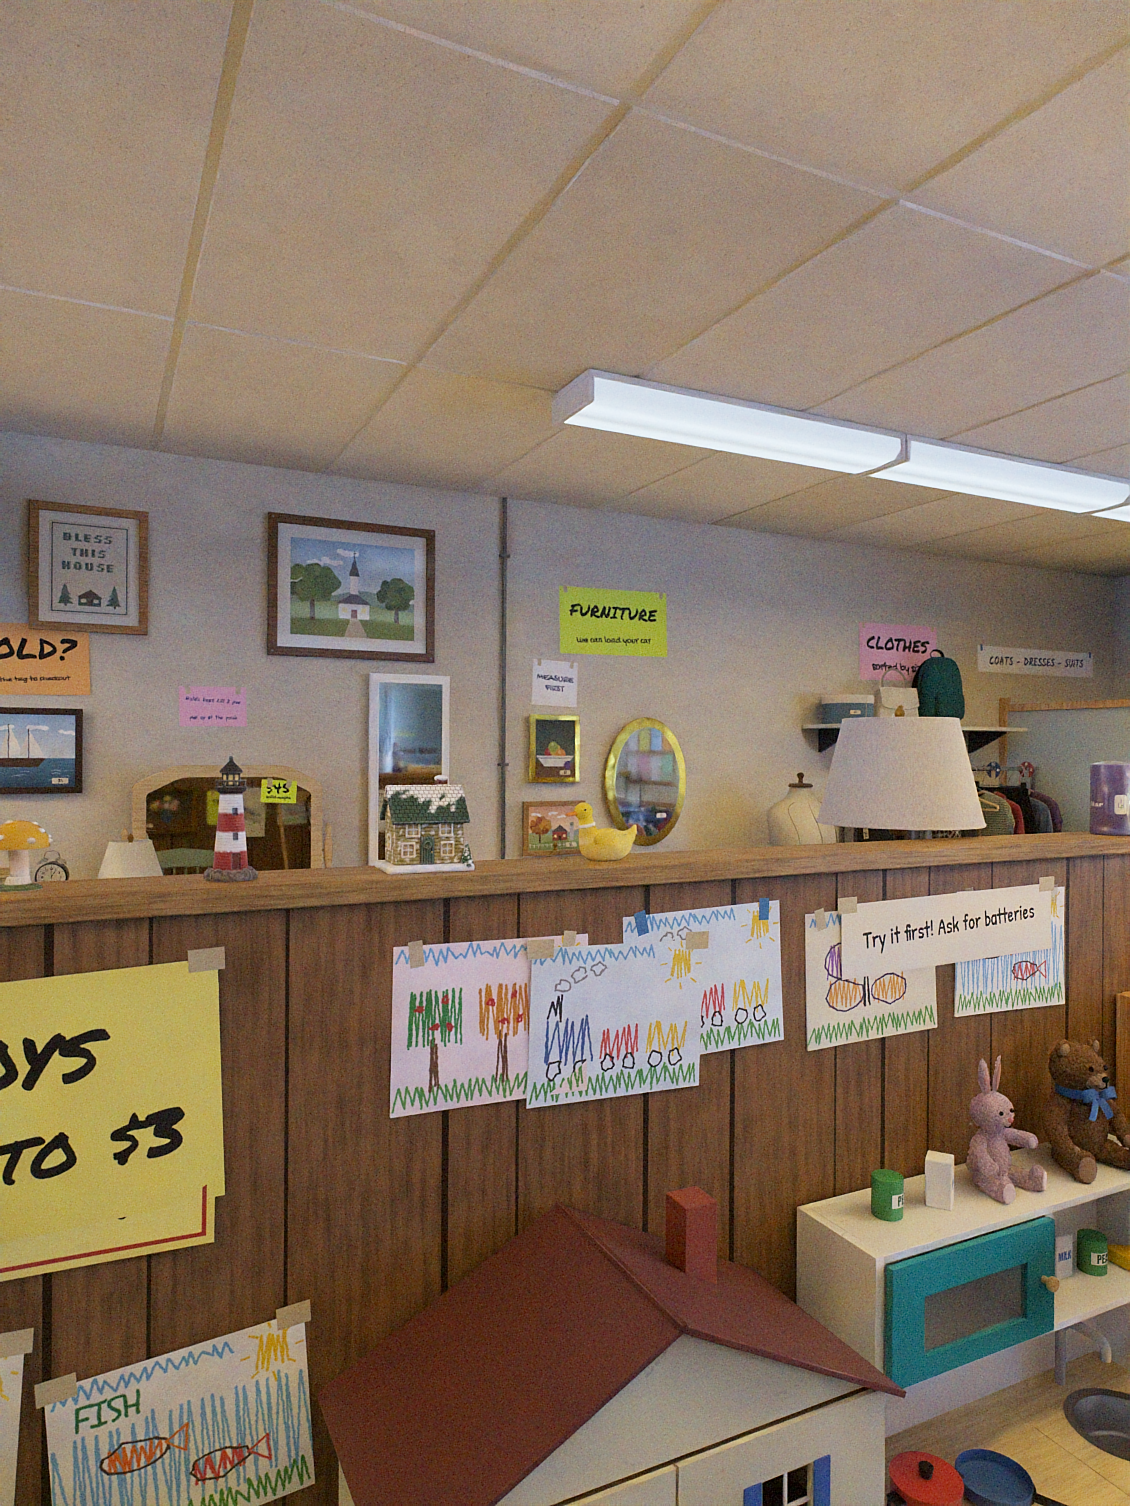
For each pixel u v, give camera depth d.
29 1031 1.036
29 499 3.330
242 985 1.138
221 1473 1.125
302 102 1.612
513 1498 0.961
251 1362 1.140
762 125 1.664
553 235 2.023
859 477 3.463
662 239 2.037
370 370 2.751
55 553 3.377
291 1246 1.165
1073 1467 1.505
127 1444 1.081
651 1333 1.035
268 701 3.709
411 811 1.265
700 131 1.687
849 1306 1.394
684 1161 1.415
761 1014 1.471
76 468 3.413
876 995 1.577
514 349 2.601
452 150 1.738
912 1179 1.598
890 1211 1.453
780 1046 1.493
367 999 1.205
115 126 1.678
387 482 3.912
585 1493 1.006
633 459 3.577
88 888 1.102
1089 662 5.846
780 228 1.992
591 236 2.027
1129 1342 1.742
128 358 2.677
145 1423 1.089
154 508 3.526
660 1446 1.037
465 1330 1.155
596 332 2.492
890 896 1.593
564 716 4.234
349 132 1.690
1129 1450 1.620
